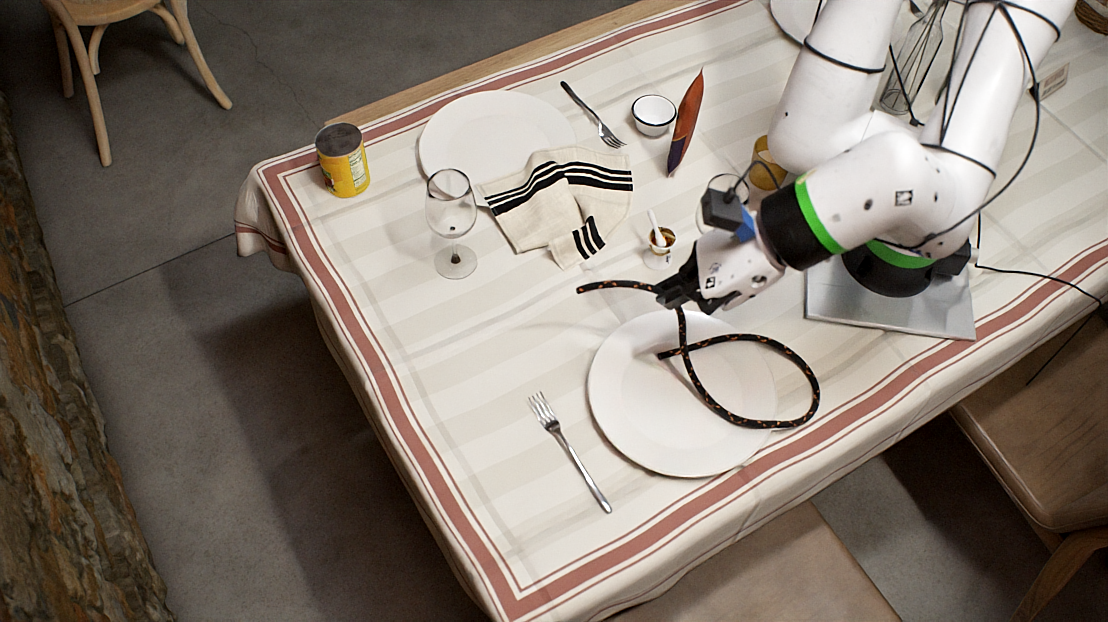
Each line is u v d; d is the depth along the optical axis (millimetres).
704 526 1179
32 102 2624
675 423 1255
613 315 1360
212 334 2188
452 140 1538
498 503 1190
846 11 1164
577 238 1397
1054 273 1432
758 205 1490
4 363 1563
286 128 2580
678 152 1458
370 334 1324
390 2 2909
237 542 1902
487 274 1394
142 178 2462
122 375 2115
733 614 1410
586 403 1277
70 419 1819
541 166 1471
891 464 2055
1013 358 1492
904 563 1924
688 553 1222
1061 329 1564
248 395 2100
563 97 1615
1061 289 1410
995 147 1026
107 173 2469
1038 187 1540
